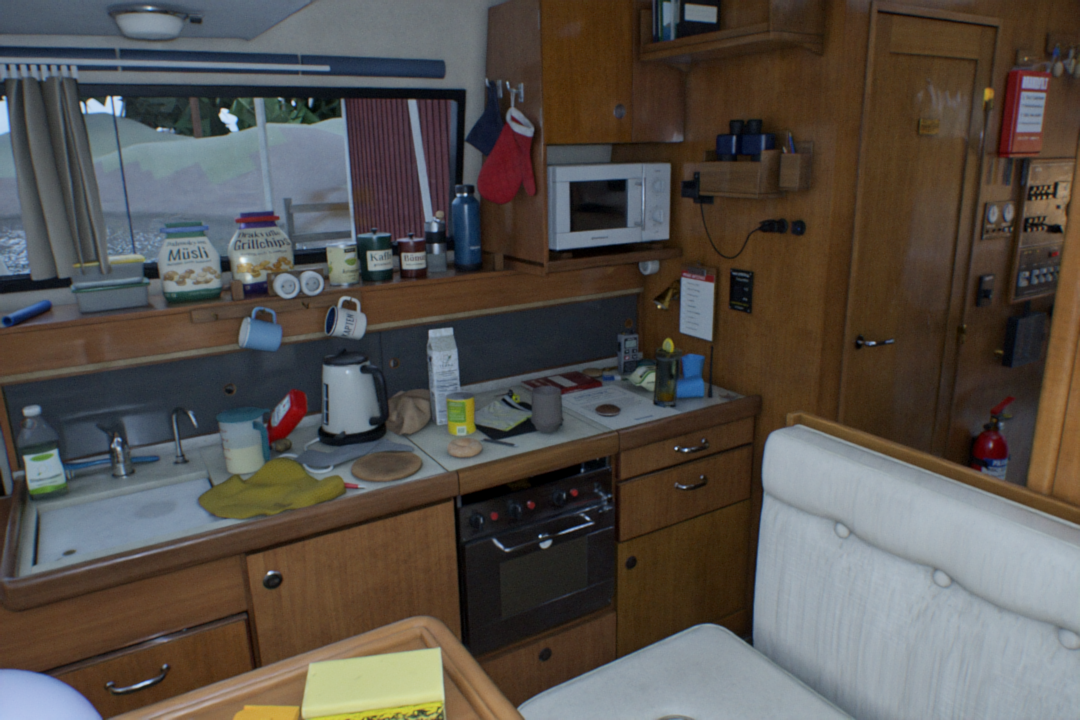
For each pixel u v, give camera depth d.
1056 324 0.982
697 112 2.306
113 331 1.832
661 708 1.220
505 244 2.394
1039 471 1.029
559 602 2.018
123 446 1.638
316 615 1.669
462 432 2.043
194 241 1.981
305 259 2.263
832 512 1.196
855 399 2.180
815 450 1.222
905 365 2.285
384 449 1.953
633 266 2.617
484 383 2.407
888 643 1.132
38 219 1.747
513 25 2.156
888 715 1.155
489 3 2.263
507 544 1.887
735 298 2.273
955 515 1.019
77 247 1.784
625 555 2.124
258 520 1.550
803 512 1.269
